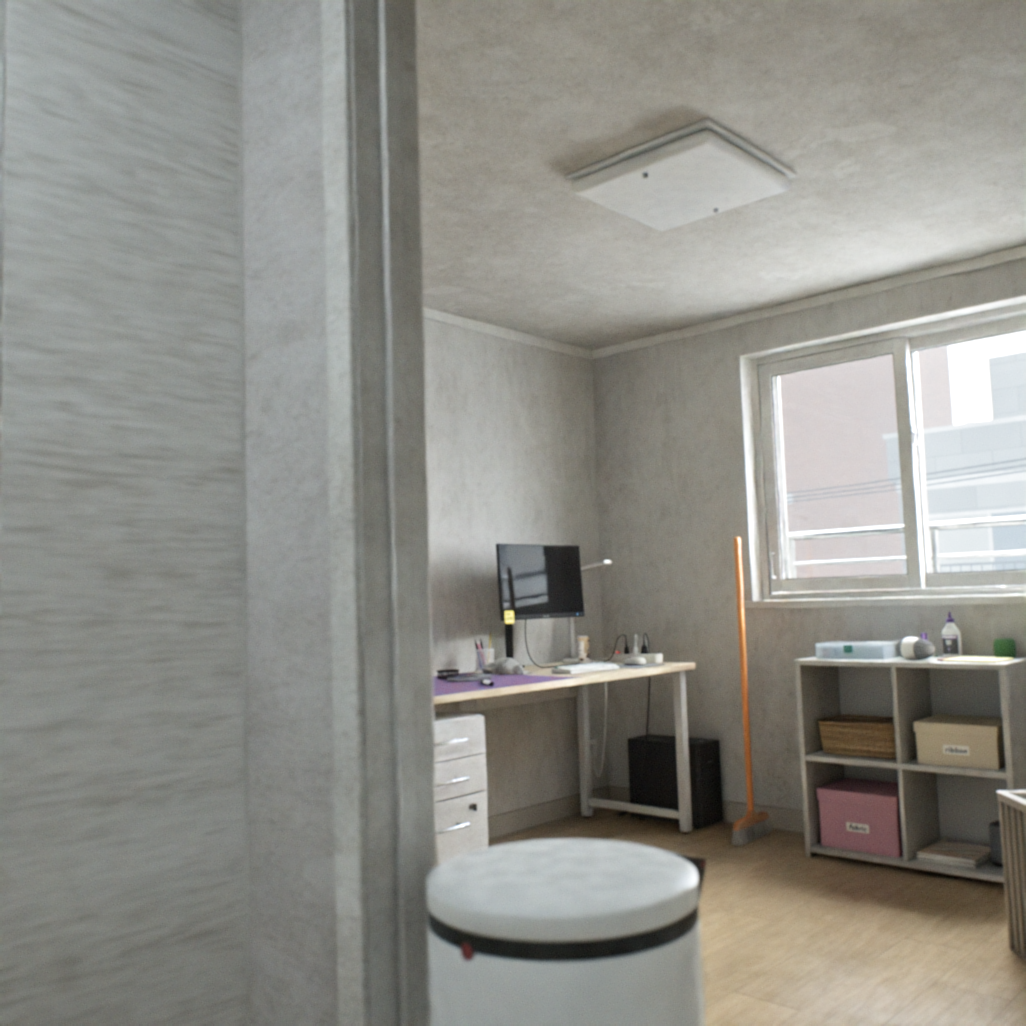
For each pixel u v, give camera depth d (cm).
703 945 294.3
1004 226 354.6
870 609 410.8
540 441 480.9
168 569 144.4
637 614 490.0
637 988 111.6
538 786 459.7
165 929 139.6
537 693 444.4
